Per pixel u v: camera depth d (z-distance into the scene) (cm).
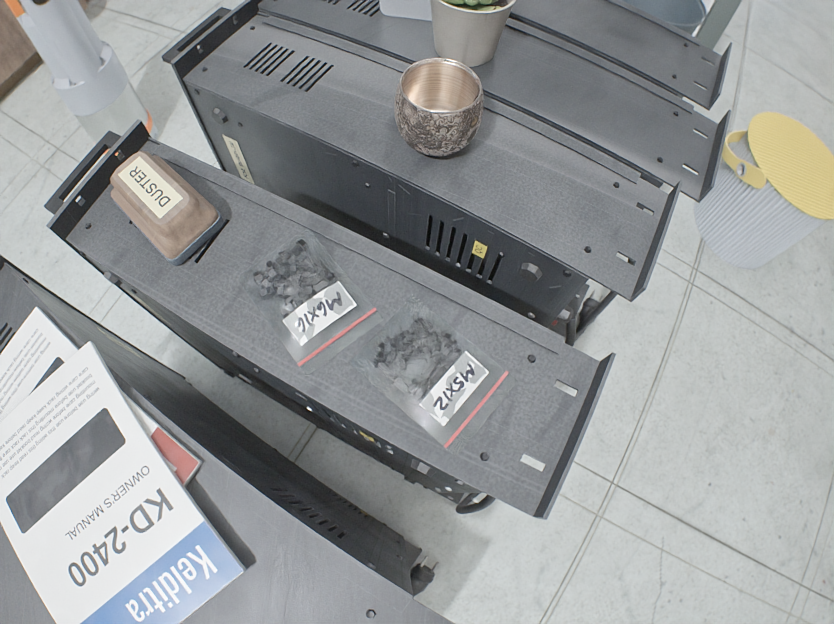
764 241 82.5
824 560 69.2
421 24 51.0
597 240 40.2
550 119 45.4
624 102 46.8
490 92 46.7
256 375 47.6
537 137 44.4
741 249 88.2
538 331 36.7
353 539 38.6
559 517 75.4
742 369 84.8
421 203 44.4
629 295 38.3
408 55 48.8
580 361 36.1
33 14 61.6
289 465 66.9
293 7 52.5
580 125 45.2
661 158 43.7
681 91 48.0
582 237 40.3
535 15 52.2
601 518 75.3
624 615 68.6
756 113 112.5
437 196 41.9
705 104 47.4
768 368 84.8
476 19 41.2
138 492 30.6
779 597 67.4
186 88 49.3
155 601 27.8
